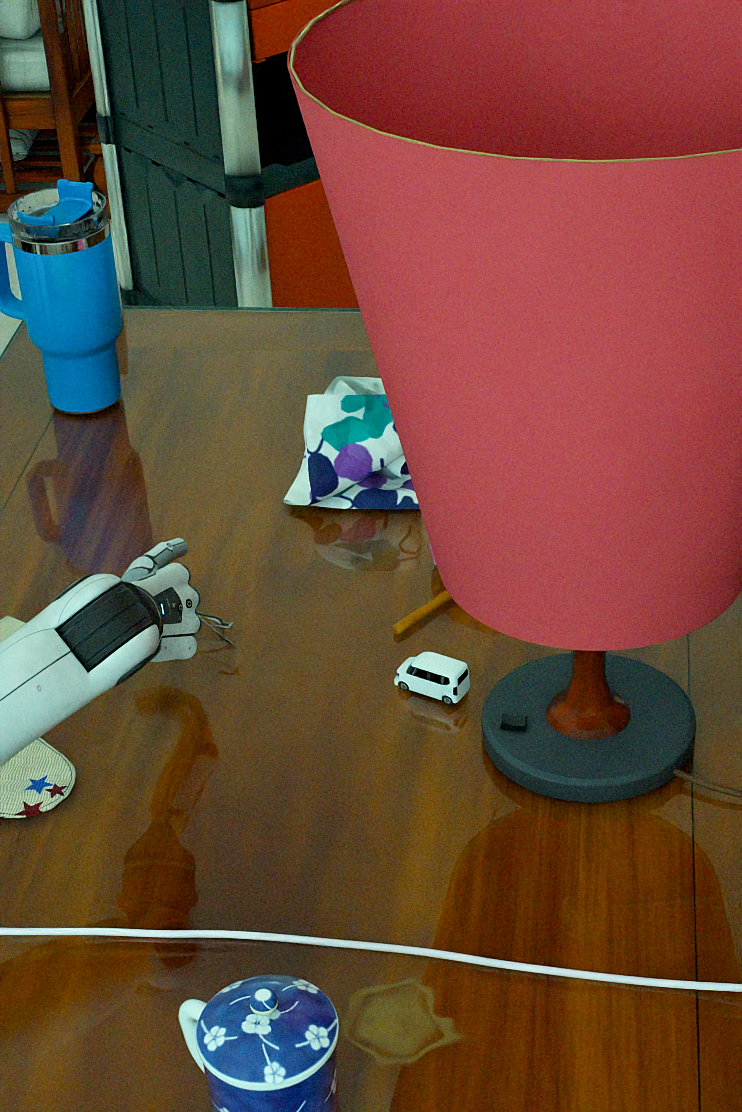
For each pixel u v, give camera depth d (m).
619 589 1.256
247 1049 1.083
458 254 1.088
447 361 1.159
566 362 1.116
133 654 1.330
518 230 1.055
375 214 1.117
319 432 1.783
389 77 1.318
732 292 1.088
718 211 1.041
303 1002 1.110
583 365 1.116
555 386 1.132
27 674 1.297
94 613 1.324
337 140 1.105
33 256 1.855
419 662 1.530
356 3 1.282
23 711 1.291
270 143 3.376
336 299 3.435
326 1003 1.119
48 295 1.876
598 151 1.392
